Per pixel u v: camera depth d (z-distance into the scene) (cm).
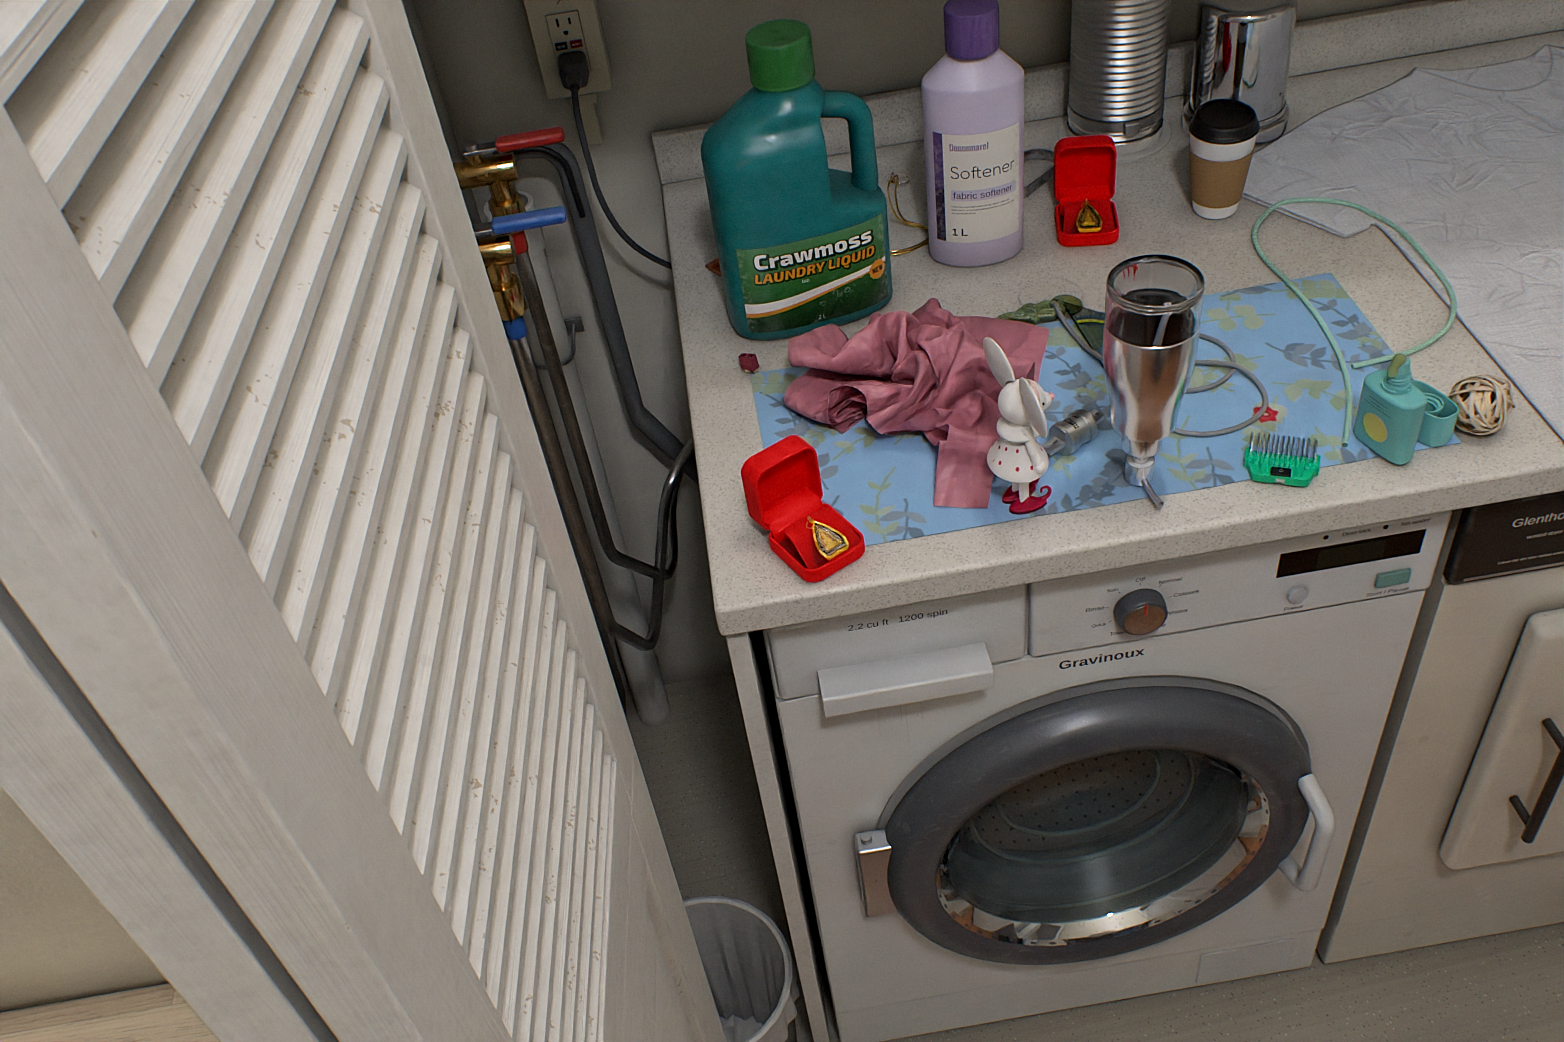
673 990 106.0
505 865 62.3
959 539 111.9
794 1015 155.2
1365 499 109.9
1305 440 115.1
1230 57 143.6
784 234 126.1
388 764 48.1
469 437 64.3
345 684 46.4
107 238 33.5
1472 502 111.5
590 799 81.4
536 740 70.7
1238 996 173.0
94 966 94.1
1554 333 120.6
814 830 138.7
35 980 94.4
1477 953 173.3
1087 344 128.0
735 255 127.8
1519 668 130.4
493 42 147.2
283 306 44.6
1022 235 139.4
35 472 29.2
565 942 71.1
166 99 38.3
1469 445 112.6
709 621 212.7
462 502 61.4
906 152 157.6
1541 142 142.5
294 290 45.5
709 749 210.9
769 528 112.8
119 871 39.0
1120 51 142.9
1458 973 171.7
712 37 149.8
